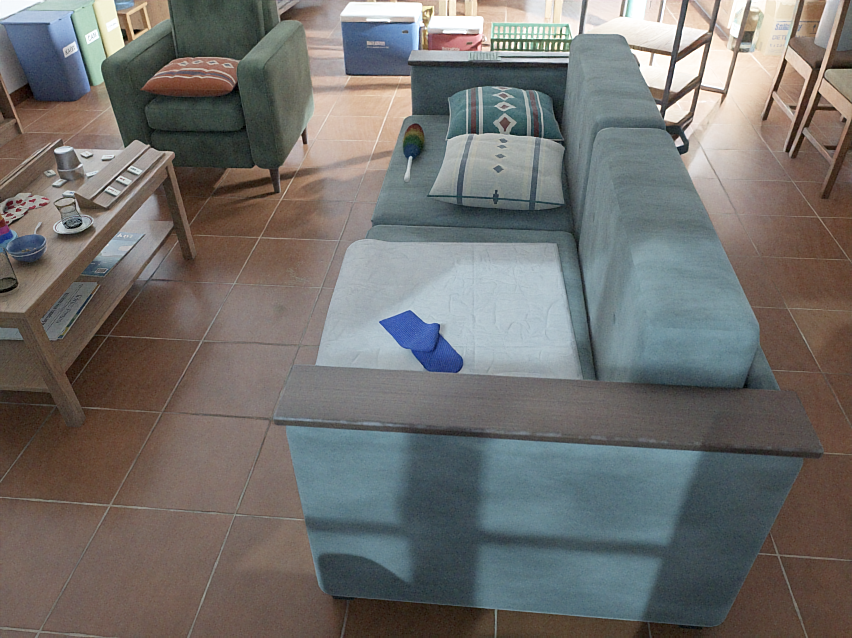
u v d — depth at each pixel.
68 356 1.959
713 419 1.089
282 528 1.663
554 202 1.930
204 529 1.664
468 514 1.224
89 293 2.192
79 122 3.770
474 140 2.120
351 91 4.096
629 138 1.682
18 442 1.899
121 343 2.236
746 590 1.516
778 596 1.504
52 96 4.019
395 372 1.189
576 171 2.089
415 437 1.118
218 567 1.581
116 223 2.094
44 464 1.834
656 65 4.393
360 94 4.053
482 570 1.332
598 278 1.582
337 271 2.554
